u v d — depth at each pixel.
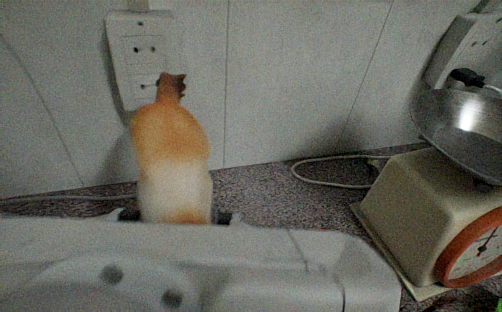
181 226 0.143
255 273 0.085
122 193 0.504
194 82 0.428
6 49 0.337
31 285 0.082
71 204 0.476
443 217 0.356
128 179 0.525
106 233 0.128
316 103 0.524
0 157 0.425
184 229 0.139
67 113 0.405
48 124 0.408
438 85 0.528
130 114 0.435
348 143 0.632
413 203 0.398
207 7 0.362
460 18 0.471
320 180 0.575
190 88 0.433
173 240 0.127
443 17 0.471
